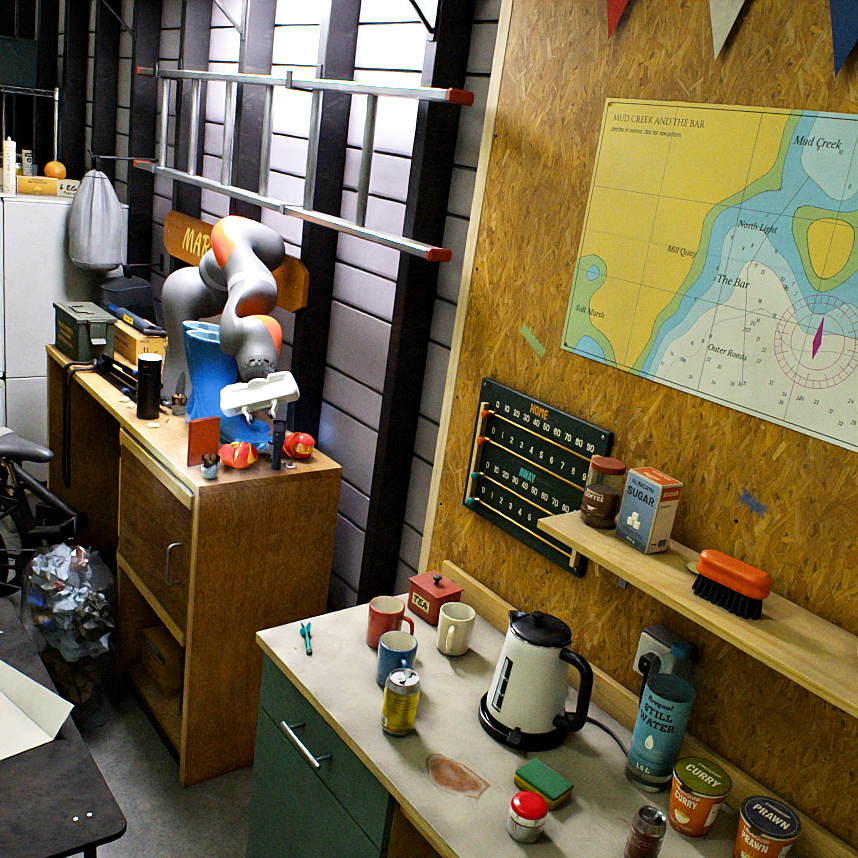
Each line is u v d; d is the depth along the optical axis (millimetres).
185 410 2807
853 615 1381
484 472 2031
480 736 1667
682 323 1584
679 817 1478
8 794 2066
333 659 1840
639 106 1619
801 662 1275
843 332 1352
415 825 1545
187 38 3179
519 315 1921
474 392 2066
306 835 1826
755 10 1418
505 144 1909
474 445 2031
